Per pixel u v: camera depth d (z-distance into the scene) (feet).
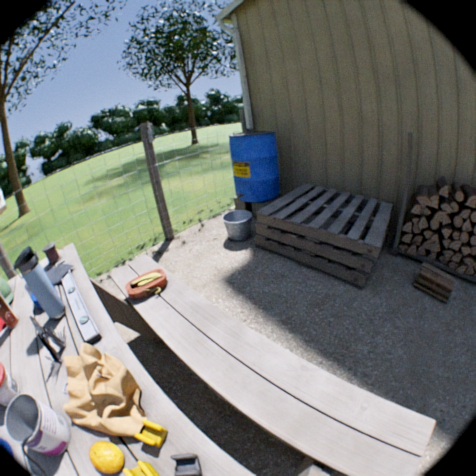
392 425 1.269
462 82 2.460
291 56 6.330
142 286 3.641
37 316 1.931
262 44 6.731
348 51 4.765
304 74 6.496
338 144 7.182
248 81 8.333
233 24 6.737
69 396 1.078
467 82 2.317
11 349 1.438
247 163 7.918
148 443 0.914
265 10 5.475
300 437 1.514
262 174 8.083
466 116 2.953
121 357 1.525
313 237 5.625
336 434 1.433
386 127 5.462
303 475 1.151
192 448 0.900
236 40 6.863
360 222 5.355
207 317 3.162
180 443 0.930
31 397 0.832
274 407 1.883
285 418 1.744
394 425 1.258
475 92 2.272
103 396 1.039
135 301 3.593
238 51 7.177
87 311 1.907
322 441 1.411
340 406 1.702
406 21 2.538
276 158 8.177
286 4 4.750
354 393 1.781
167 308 3.396
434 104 3.678
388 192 6.532
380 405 1.535
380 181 6.603
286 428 1.639
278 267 6.225
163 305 3.461
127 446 0.903
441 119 3.742
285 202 6.982
